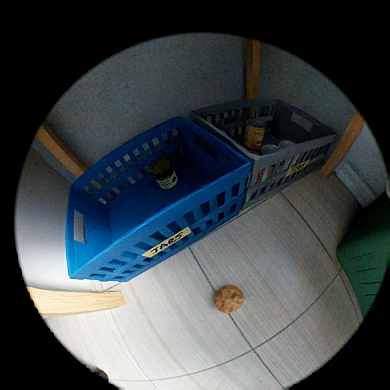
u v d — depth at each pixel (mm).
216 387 165
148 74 274
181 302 289
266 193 349
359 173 273
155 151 368
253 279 293
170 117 485
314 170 399
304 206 350
